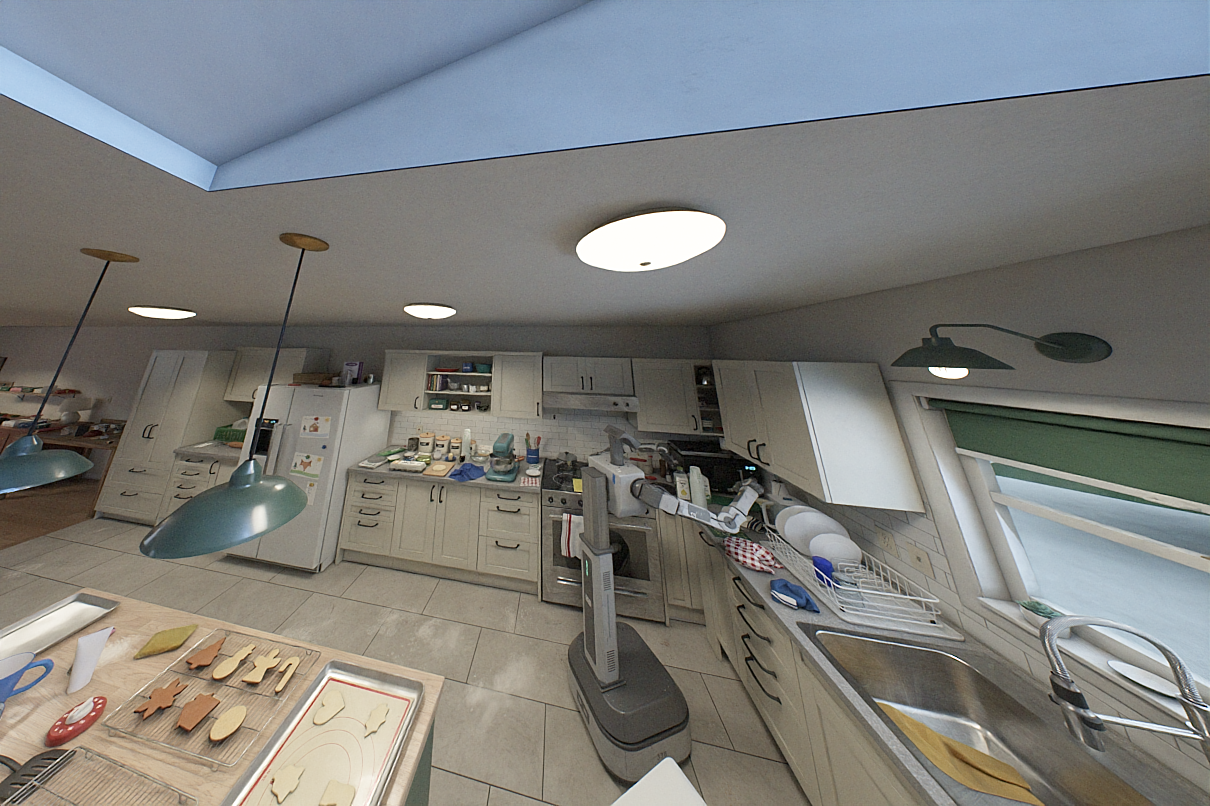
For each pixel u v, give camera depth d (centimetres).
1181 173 45.9
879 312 125.2
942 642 95.7
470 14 47.2
